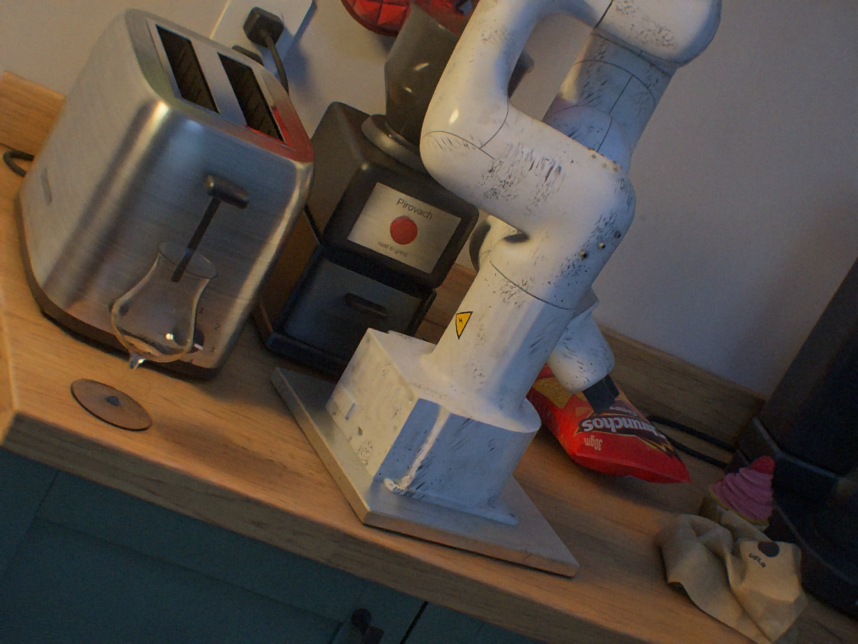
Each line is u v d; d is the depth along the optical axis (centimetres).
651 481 208.6
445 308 221.5
